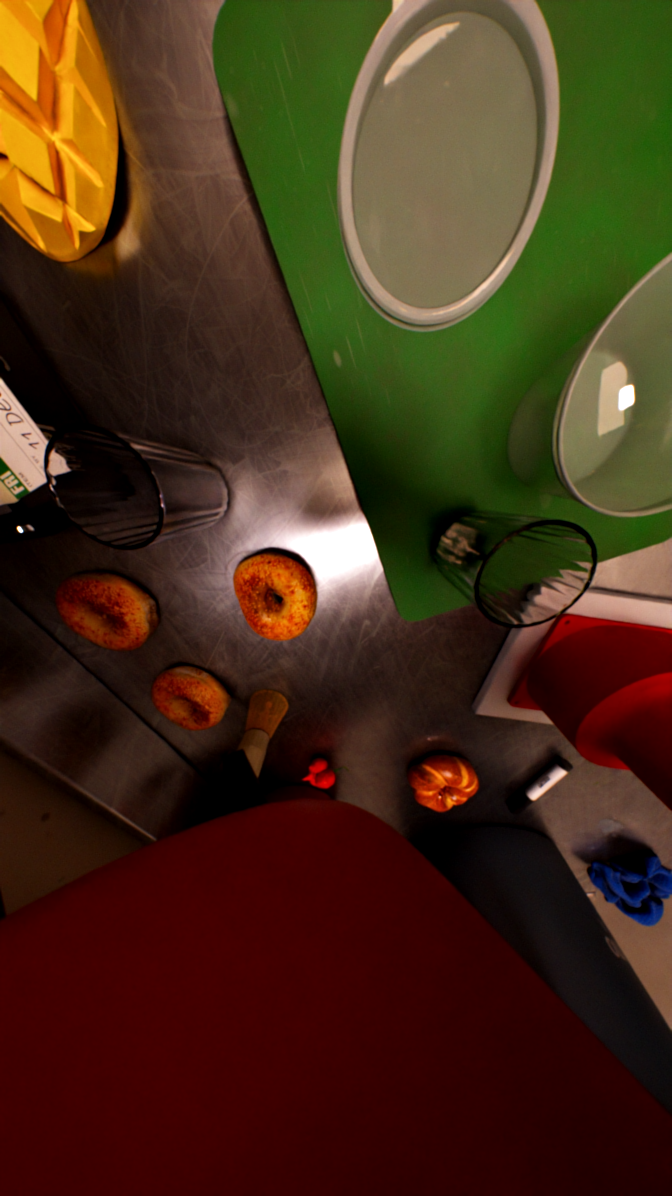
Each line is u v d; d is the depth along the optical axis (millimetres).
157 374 197
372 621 287
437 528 229
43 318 185
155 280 175
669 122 134
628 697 207
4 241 169
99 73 136
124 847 323
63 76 130
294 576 231
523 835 449
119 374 198
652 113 133
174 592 280
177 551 259
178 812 373
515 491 213
